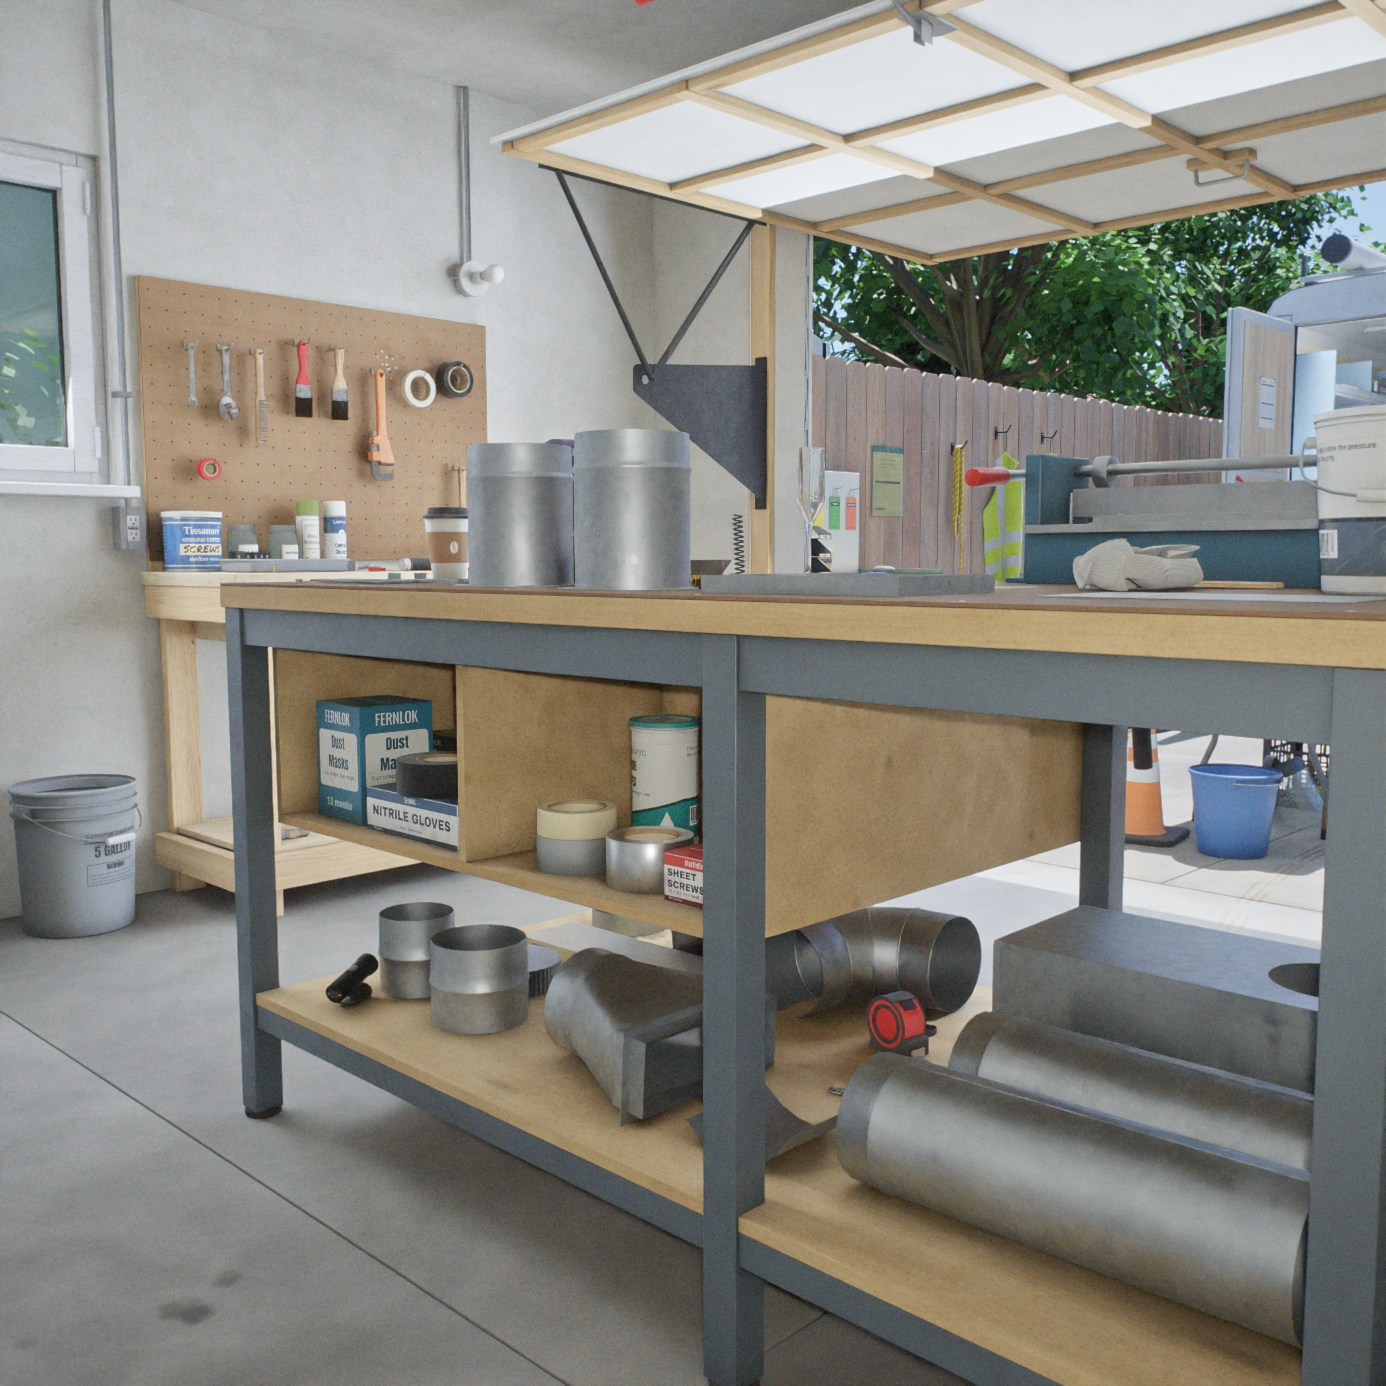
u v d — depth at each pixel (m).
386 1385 1.541
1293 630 1.012
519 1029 2.072
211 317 3.794
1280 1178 1.242
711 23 3.841
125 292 3.645
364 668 2.333
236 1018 2.765
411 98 4.235
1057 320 15.224
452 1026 2.058
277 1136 2.202
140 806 3.770
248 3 3.694
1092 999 1.738
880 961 2.133
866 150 3.720
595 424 4.868
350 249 4.119
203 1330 1.651
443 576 2.408
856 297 17.864
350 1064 2.046
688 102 3.380
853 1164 1.515
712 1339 1.521
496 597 1.693
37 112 3.457
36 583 3.532
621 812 2.089
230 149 3.828
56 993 2.926
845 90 3.295
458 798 1.884
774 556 4.706
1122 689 1.123
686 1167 1.604
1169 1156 1.300
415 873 4.022
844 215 4.510
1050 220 4.479
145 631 3.747
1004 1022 1.667
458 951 2.042
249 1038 2.261
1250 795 4.129
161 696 3.792
